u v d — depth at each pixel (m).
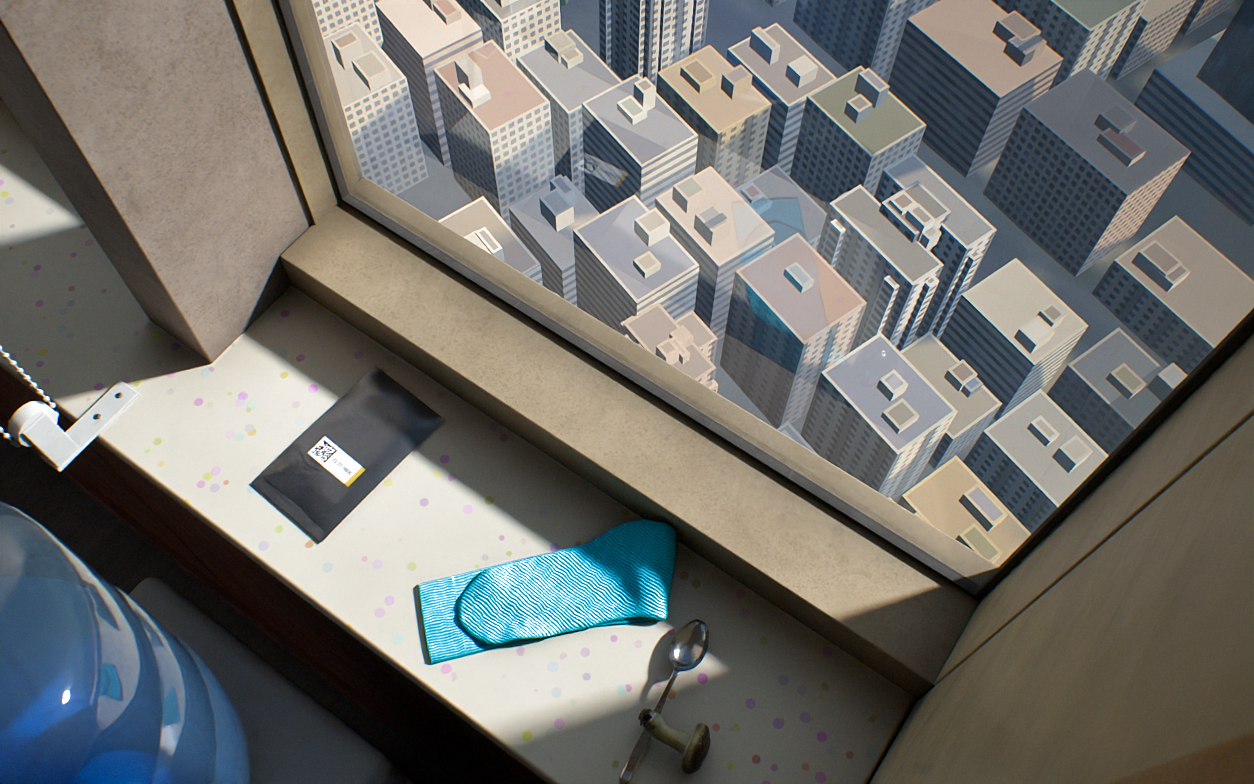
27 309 1.026
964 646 0.795
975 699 0.631
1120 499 0.571
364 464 0.955
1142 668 0.367
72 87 0.707
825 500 0.896
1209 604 0.340
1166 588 0.397
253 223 0.944
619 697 0.872
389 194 1.036
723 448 0.921
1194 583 0.368
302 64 0.876
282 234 0.988
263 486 0.947
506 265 1.002
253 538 0.927
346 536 0.930
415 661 0.882
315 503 0.938
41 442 0.911
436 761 1.804
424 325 0.970
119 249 0.884
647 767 0.848
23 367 0.997
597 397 0.941
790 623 0.904
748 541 0.883
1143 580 0.434
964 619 0.857
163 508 1.412
